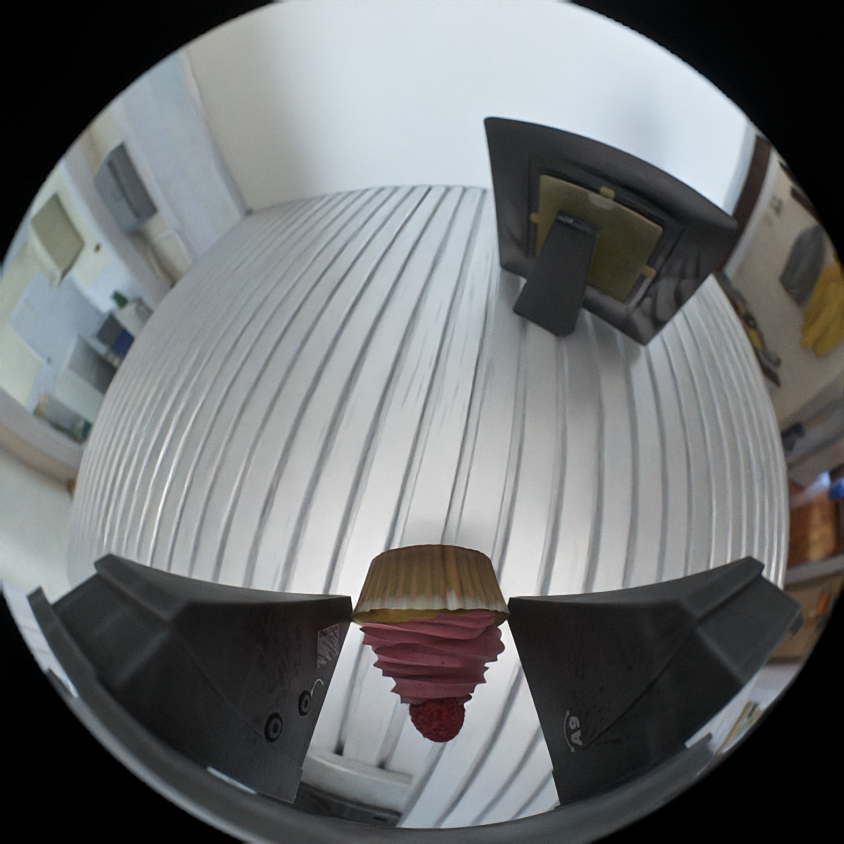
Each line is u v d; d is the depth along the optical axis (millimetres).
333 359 264
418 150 381
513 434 230
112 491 227
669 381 224
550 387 231
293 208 489
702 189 195
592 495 190
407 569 91
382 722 129
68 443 580
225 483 220
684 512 170
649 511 177
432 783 92
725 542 146
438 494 203
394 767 104
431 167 417
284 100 238
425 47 137
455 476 208
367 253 342
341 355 265
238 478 222
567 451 207
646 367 233
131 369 327
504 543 192
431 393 252
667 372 228
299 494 211
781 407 641
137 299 1105
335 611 78
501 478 204
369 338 280
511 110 252
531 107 233
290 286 331
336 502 207
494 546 185
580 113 205
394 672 73
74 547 186
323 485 213
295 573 185
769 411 187
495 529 189
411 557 95
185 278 438
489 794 78
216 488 219
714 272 1045
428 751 113
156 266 899
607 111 172
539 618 65
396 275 313
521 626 78
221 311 334
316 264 345
